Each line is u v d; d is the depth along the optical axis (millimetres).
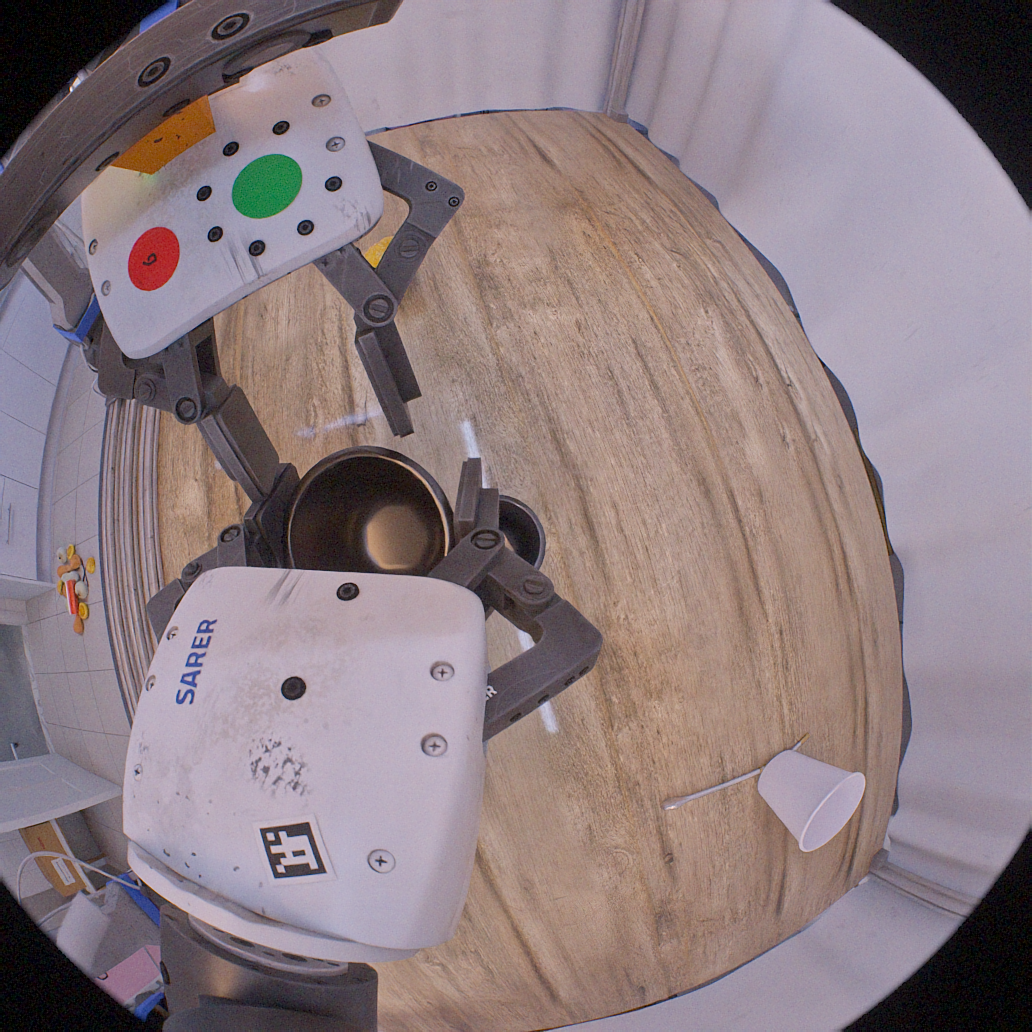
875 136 124
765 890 286
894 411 323
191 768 62
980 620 201
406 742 76
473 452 388
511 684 104
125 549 351
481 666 97
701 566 368
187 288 82
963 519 233
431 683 88
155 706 73
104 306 71
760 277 442
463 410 396
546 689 105
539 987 263
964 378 189
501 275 429
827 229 310
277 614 99
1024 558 132
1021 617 125
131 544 355
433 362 406
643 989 251
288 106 57
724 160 400
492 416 394
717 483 383
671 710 343
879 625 352
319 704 80
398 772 71
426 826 64
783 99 197
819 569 366
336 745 73
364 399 398
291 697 80
